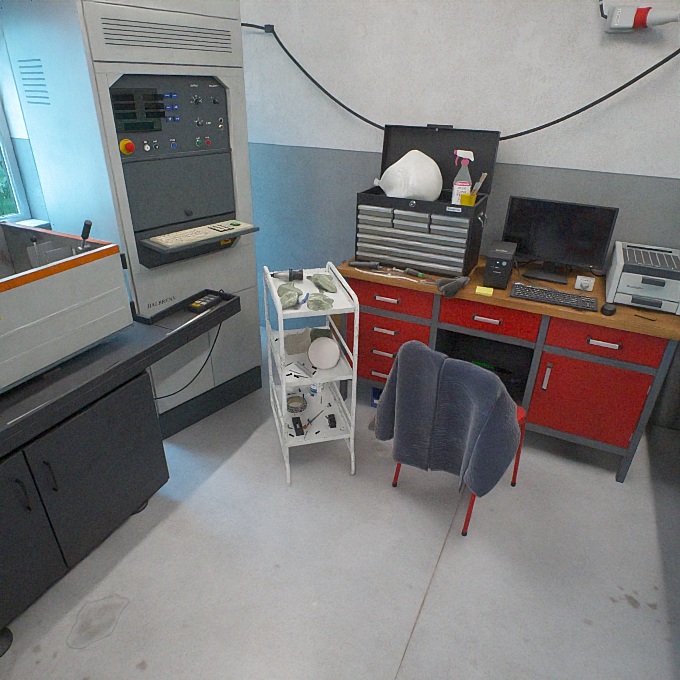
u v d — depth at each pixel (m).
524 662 1.608
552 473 2.420
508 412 1.724
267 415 2.798
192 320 2.147
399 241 2.462
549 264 2.520
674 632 1.703
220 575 1.878
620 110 2.246
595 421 2.296
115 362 1.832
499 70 2.395
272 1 2.738
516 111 2.437
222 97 2.220
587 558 1.978
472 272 2.535
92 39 1.714
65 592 1.793
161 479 2.154
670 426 2.745
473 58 2.422
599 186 2.413
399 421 2.060
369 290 2.544
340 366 2.268
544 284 2.403
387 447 2.573
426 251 2.445
